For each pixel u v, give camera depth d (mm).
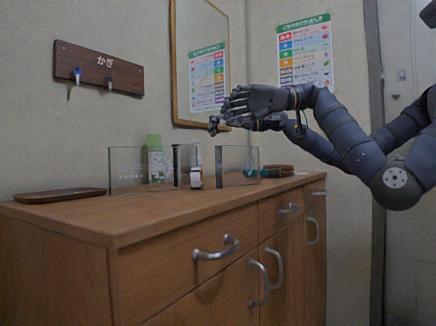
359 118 1278
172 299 394
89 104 753
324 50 1354
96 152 770
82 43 731
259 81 1555
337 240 1345
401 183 459
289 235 844
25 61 606
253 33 1569
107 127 802
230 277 535
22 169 601
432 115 782
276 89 659
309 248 1042
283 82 1476
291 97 655
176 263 403
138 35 904
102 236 316
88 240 333
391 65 1326
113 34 819
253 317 620
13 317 497
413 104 884
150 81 949
